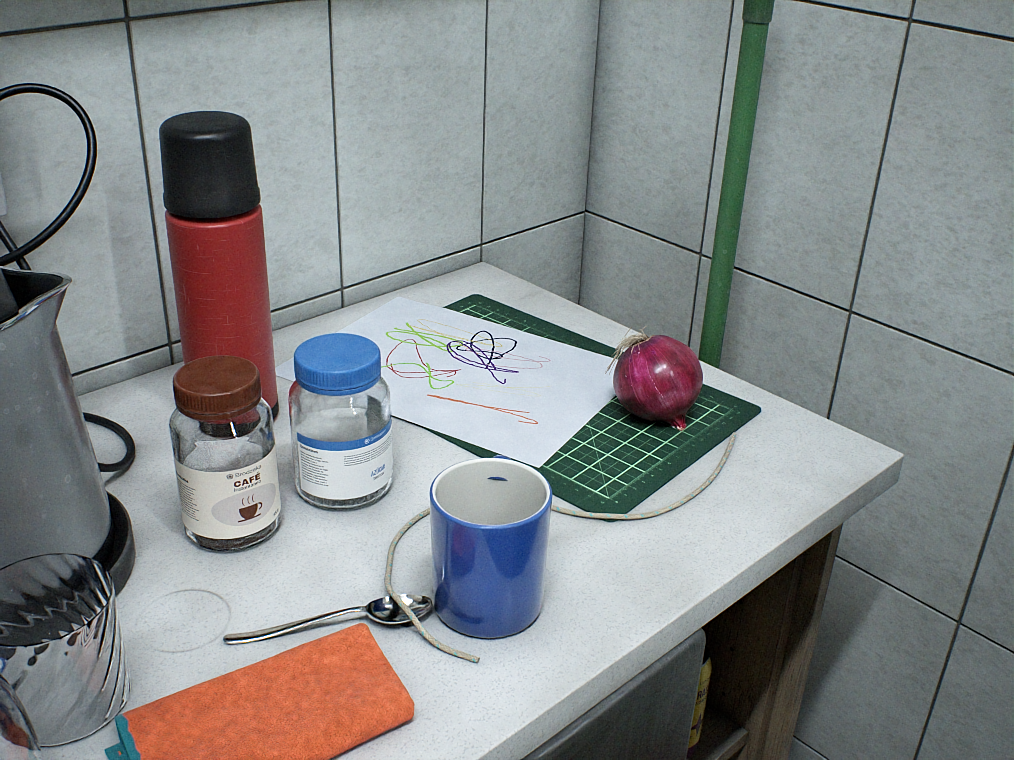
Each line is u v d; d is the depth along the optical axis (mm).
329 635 683
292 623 709
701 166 1216
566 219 1352
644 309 1353
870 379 1142
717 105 1174
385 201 1135
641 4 1205
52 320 674
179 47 912
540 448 913
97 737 628
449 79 1132
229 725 619
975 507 1097
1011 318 1006
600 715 718
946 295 1047
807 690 1355
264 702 636
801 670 1078
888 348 1114
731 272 1073
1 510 654
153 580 752
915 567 1175
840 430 961
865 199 1078
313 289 1113
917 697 1230
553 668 691
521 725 648
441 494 715
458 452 909
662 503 854
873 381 1140
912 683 1228
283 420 944
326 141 1054
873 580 1223
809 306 1169
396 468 885
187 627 712
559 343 1085
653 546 805
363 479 819
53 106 857
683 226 1264
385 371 1022
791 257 1166
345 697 638
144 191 940
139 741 607
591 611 740
